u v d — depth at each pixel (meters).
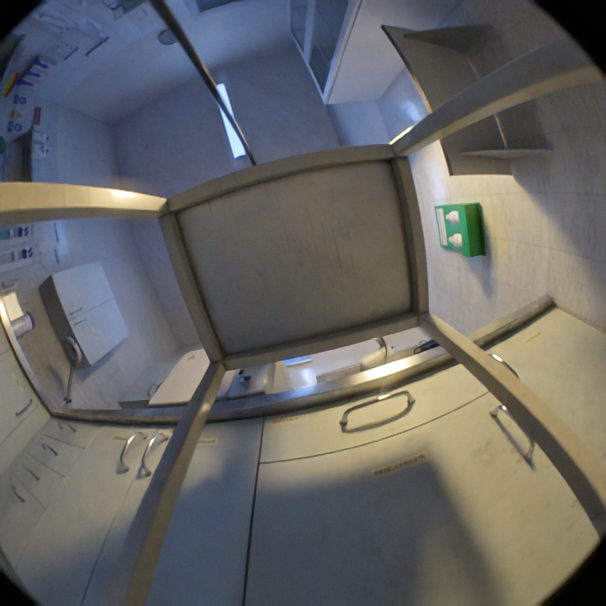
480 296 0.885
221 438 0.467
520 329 0.429
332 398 0.498
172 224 0.311
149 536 0.095
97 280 1.509
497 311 0.768
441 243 1.112
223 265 0.357
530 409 0.110
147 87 1.544
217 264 0.356
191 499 0.304
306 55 0.844
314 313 0.384
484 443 0.240
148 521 0.109
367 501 0.247
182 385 0.689
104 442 0.476
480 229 0.743
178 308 2.917
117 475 0.353
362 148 0.270
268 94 1.962
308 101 2.001
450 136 0.428
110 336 1.552
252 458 0.395
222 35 1.129
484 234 0.740
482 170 0.454
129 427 0.547
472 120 0.115
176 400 0.609
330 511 0.249
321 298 0.375
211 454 0.421
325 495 0.281
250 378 0.615
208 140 2.176
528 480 0.125
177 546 0.197
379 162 0.297
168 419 0.541
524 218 0.472
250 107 2.030
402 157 0.271
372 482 0.278
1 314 0.451
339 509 0.249
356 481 0.290
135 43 0.732
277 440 0.430
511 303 0.661
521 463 0.159
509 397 0.143
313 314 0.385
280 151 2.253
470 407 0.325
